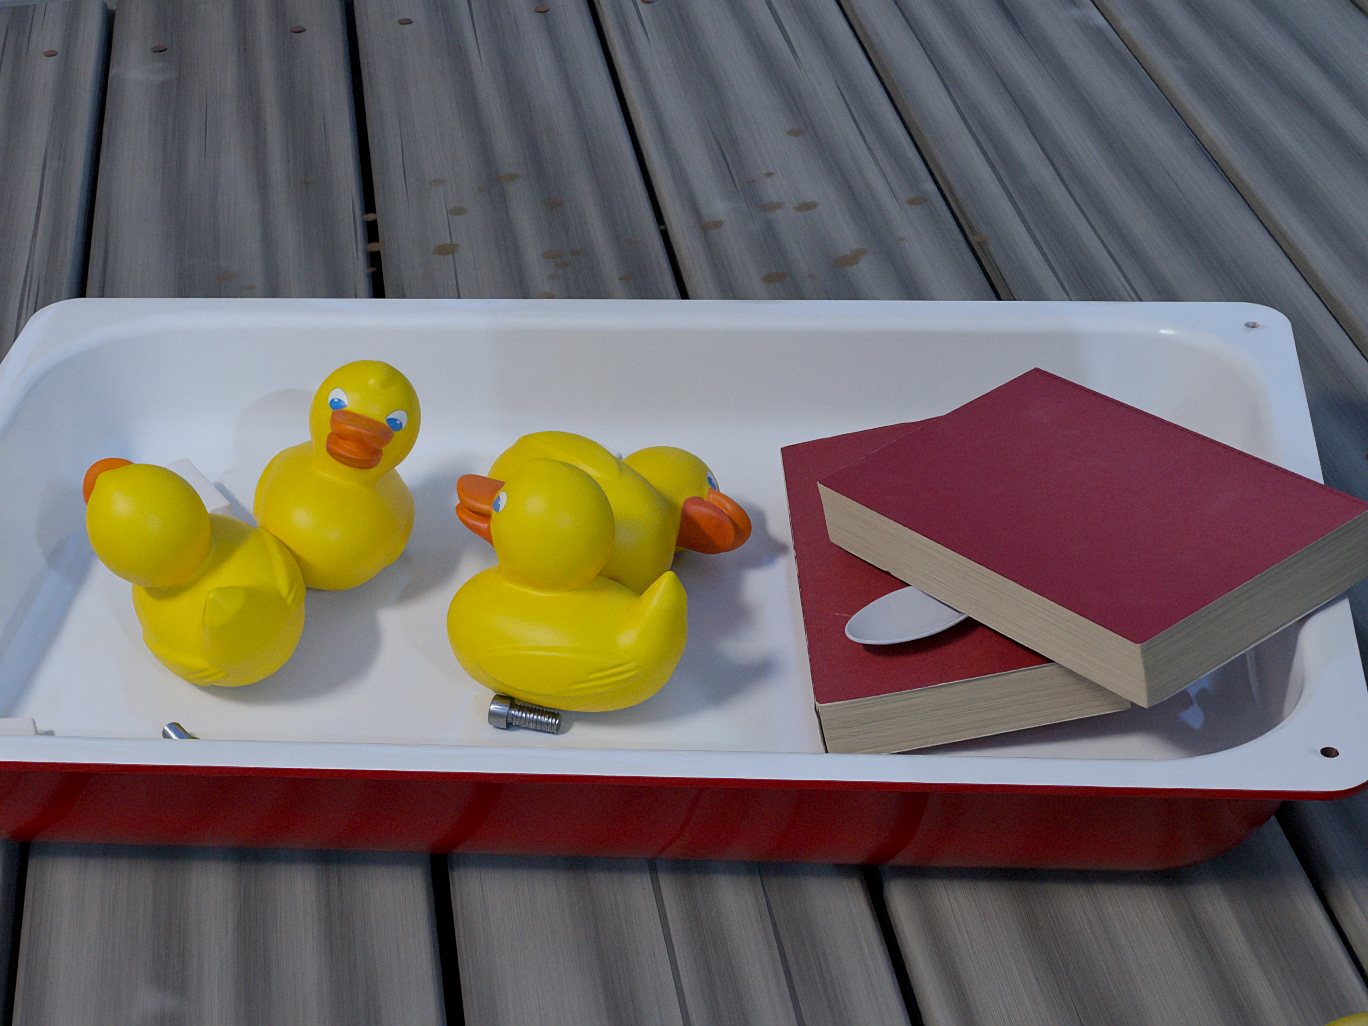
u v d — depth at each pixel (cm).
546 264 129.3
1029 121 140.9
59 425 110.3
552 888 89.6
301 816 88.4
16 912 92.6
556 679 93.9
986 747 94.2
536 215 134.1
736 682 98.3
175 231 134.6
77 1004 85.8
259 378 113.1
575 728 96.3
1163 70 146.4
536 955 86.7
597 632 94.0
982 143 138.8
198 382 113.4
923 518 95.0
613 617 94.4
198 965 87.1
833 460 105.6
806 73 147.9
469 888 89.7
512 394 112.2
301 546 100.5
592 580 95.5
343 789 87.4
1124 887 88.2
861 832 86.5
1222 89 143.6
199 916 89.2
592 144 141.2
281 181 139.1
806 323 109.6
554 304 111.5
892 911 88.6
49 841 91.0
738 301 111.0
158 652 98.0
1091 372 109.1
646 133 142.3
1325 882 88.9
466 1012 85.0
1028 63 147.6
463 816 87.7
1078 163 136.2
